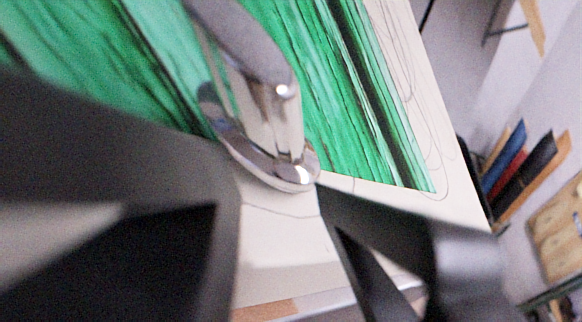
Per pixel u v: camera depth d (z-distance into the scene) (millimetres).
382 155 139
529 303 1520
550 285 1400
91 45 73
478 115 1119
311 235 96
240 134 74
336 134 119
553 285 1385
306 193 100
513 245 1504
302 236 93
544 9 905
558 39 1030
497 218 1241
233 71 60
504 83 1055
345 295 133
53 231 61
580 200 1125
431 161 182
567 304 1227
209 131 83
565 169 1142
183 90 82
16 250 59
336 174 113
